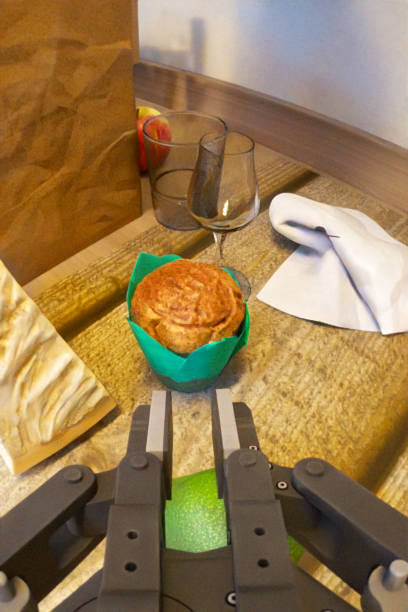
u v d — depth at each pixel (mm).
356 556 95
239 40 524
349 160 495
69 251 405
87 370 250
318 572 220
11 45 251
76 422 262
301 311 357
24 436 242
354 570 96
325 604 75
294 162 549
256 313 361
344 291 357
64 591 210
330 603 75
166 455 127
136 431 141
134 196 432
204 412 297
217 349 247
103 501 112
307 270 386
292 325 352
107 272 394
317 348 336
